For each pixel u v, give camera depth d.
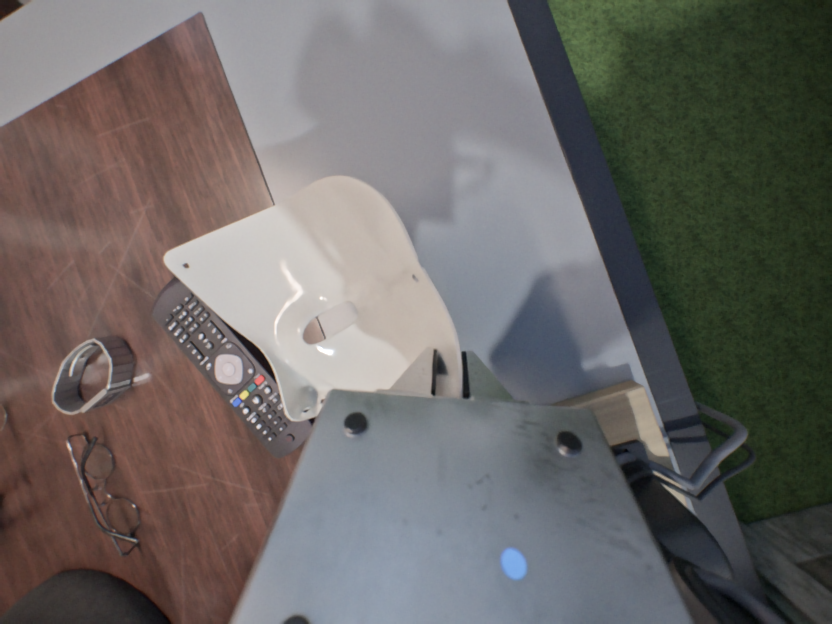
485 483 0.067
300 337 0.177
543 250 0.261
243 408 0.275
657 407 0.260
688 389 0.256
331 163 0.279
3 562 0.349
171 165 0.295
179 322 0.279
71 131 0.306
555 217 0.258
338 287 0.182
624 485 0.067
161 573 0.323
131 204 0.303
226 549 0.312
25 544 0.343
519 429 0.079
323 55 0.274
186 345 0.278
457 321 0.273
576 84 0.253
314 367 0.186
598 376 0.261
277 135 0.283
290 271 0.188
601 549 0.057
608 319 0.258
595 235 0.258
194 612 0.321
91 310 0.315
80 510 0.331
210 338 0.276
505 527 0.060
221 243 0.177
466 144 0.263
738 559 0.259
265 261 0.186
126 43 0.296
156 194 0.299
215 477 0.309
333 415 0.081
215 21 0.284
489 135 0.261
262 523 0.305
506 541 0.058
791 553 0.925
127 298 0.309
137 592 0.325
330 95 0.275
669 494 0.205
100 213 0.308
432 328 0.140
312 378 0.197
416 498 0.064
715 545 0.172
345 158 0.277
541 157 0.257
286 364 0.190
